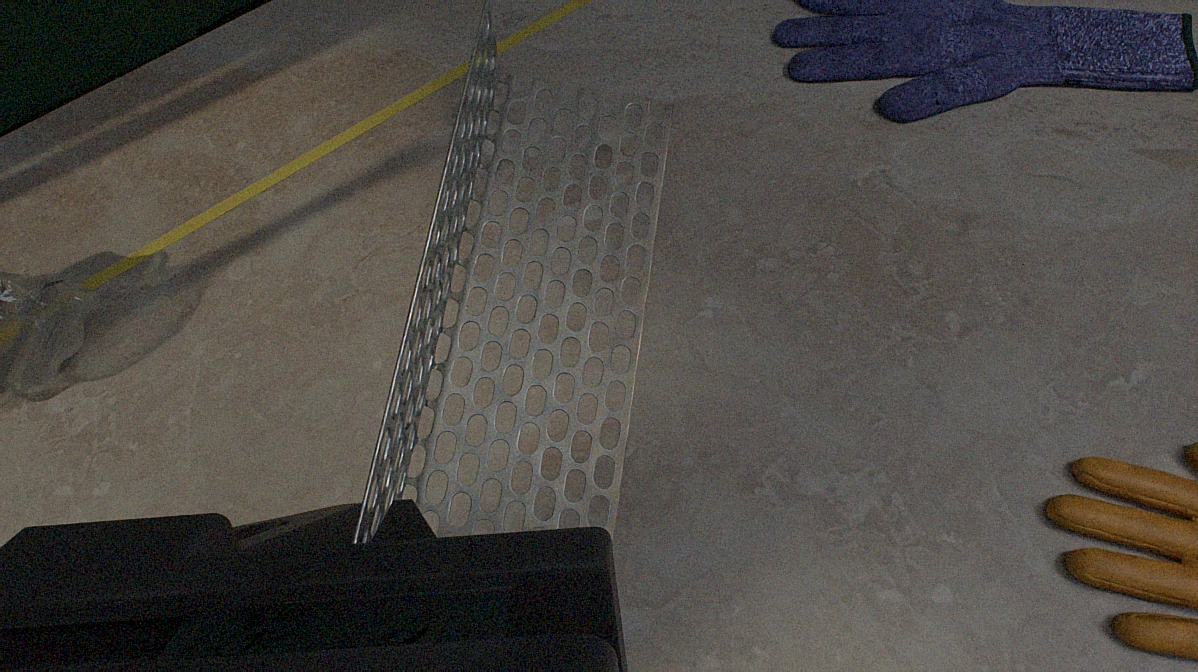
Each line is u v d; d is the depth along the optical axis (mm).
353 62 559
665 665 312
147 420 407
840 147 459
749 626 317
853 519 336
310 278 449
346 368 411
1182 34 463
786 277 411
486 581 82
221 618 83
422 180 483
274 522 127
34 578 89
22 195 519
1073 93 462
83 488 388
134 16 565
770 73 502
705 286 414
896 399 365
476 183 477
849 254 415
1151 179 420
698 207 446
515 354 404
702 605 324
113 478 389
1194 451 328
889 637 309
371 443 384
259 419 399
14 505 387
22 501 388
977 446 348
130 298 456
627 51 531
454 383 398
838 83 490
